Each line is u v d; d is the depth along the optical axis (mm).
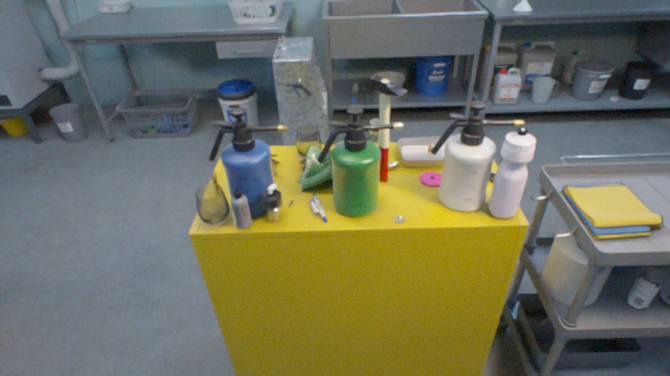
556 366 1642
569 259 1384
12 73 3310
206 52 3830
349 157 1065
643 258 1155
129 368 1894
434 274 1227
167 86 4022
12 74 3309
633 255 1148
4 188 3055
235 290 1266
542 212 1548
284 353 1464
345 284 1251
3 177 3171
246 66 3909
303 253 1173
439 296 1286
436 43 3177
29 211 2830
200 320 2087
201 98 4097
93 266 2405
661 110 3675
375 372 1539
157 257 2446
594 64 3543
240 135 1068
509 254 1179
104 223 2705
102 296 2229
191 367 1888
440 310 1326
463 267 1210
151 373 1872
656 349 1699
